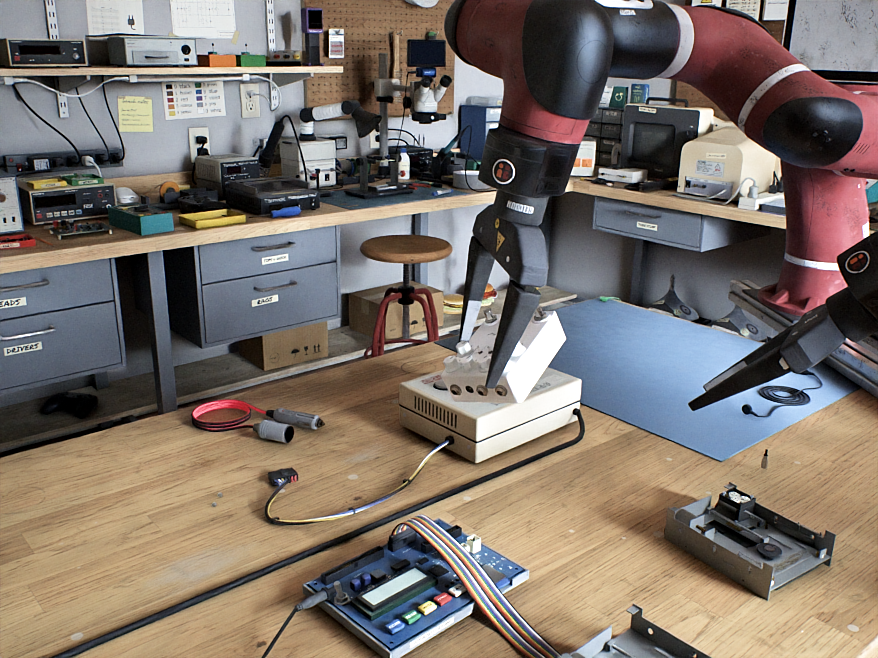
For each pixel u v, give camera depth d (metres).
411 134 3.311
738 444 1.096
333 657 0.708
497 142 0.772
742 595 0.796
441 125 3.513
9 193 2.100
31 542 0.864
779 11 2.918
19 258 1.935
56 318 2.059
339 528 0.897
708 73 1.053
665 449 1.084
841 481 1.009
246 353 3.035
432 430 1.078
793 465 1.047
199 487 0.975
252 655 0.709
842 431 1.142
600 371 1.336
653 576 0.823
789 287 1.522
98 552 0.848
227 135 2.909
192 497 0.954
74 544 0.861
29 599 0.776
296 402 1.210
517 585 0.806
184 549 0.856
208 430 1.110
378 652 0.707
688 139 2.977
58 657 0.695
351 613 0.742
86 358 2.133
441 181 2.992
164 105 2.739
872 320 0.804
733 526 0.886
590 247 3.883
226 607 0.769
